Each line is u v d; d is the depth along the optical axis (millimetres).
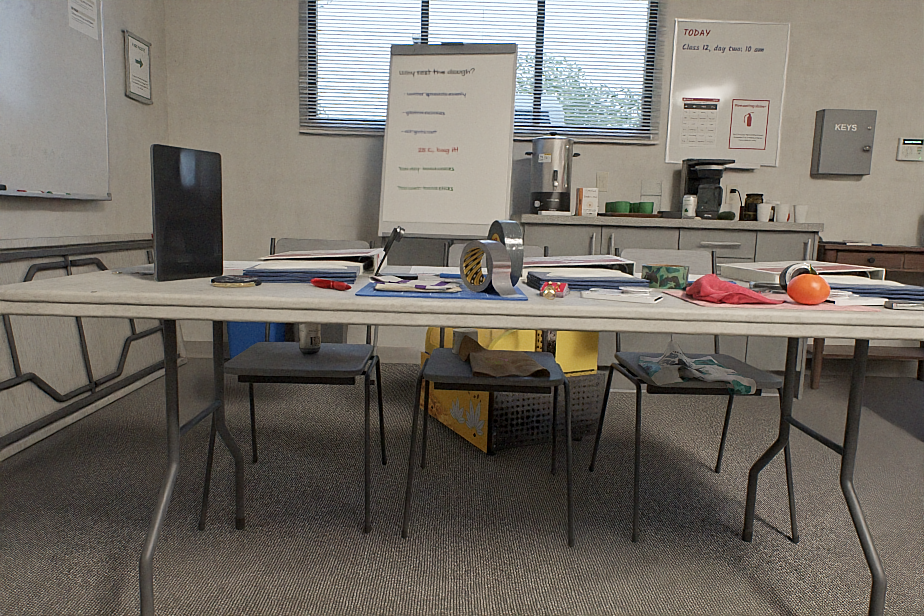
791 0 3576
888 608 1480
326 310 1044
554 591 1508
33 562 1564
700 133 3657
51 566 1549
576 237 3154
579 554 1680
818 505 2023
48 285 1096
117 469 2138
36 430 2365
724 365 1962
